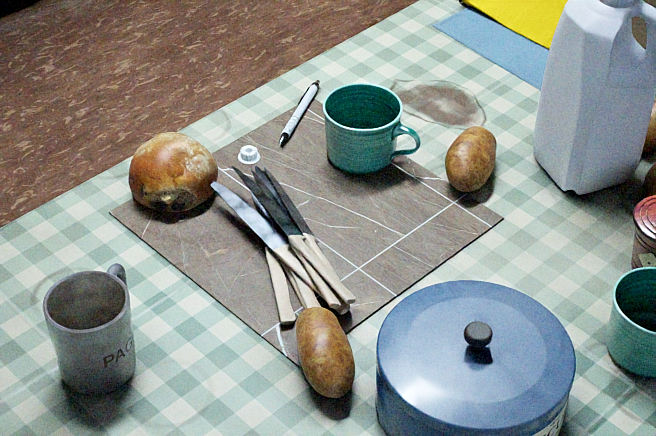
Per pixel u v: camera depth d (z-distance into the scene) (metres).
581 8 1.233
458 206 1.327
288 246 1.244
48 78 2.778
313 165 1.377
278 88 1.494
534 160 1.393
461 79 1.513
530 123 1.446
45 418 1.102
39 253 1.266
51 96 2.725
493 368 1.050
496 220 1.310
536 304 1.112
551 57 1.290
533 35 1.580
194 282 1.236
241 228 1.295
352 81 1.507
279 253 1.234
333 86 1.499
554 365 1.055
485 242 1.287
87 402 1.116
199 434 1.090
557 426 1.063
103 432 1.091
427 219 1.310
